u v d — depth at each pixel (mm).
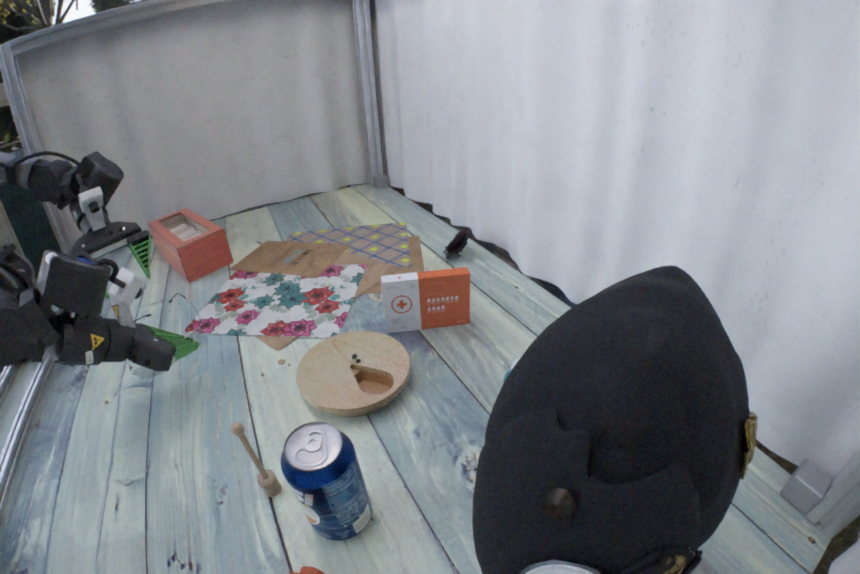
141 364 399
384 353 531
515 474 156
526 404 176
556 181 616
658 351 141
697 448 133
